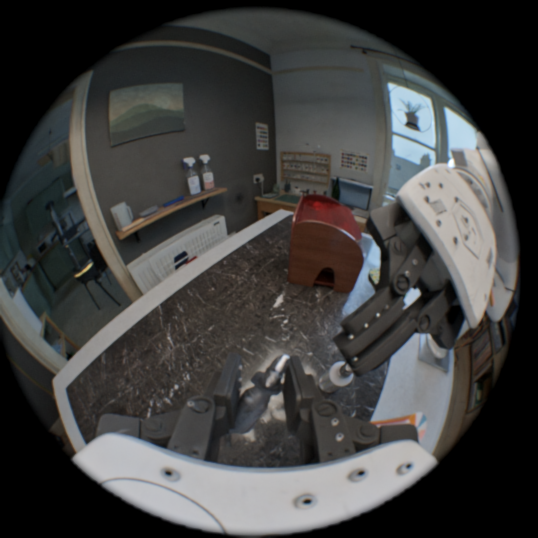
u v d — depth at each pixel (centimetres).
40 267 117.9
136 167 64.9
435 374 20.1
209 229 116.3
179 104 58.8
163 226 97.5
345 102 81.2
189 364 34.5
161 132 63.2
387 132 75.8
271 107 120.0
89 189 46.2
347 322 7.1
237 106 92.8
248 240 78.2
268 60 71.6
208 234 117.4
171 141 73.4
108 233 65.1
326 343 37.2
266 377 7.3
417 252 5.9
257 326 42.9
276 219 97.1
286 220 95.0
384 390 24.1
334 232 38.7
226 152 111.7
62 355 53.4
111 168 52.5
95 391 22.0
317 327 41.1
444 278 5.1
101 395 21.9
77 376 22.7
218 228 123.4
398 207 7.3
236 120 101.0
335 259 43.3
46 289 126.0
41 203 89.9
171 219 100.6
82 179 39.7
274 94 110.3
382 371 27.9
